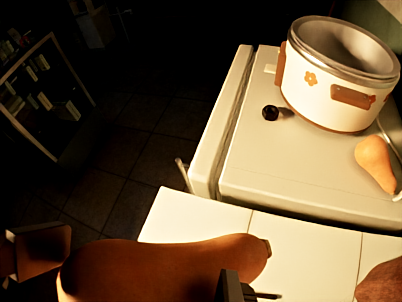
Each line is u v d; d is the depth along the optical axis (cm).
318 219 36.4
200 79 181.6
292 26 33.5
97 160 145.7
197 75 185.6
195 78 183.3
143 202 123.7
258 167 36.9
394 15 38.9
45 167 149.1
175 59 206.4
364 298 19.8
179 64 199.8
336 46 40.6
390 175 28.2
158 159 139.7
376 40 31.5
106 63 225.8
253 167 37.0
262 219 31.7
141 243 9.6
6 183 145.8
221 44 190.4
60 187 136.5
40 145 98.1
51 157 107.3
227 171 37.2
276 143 39.2
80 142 128.8
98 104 182.3
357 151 32.3
